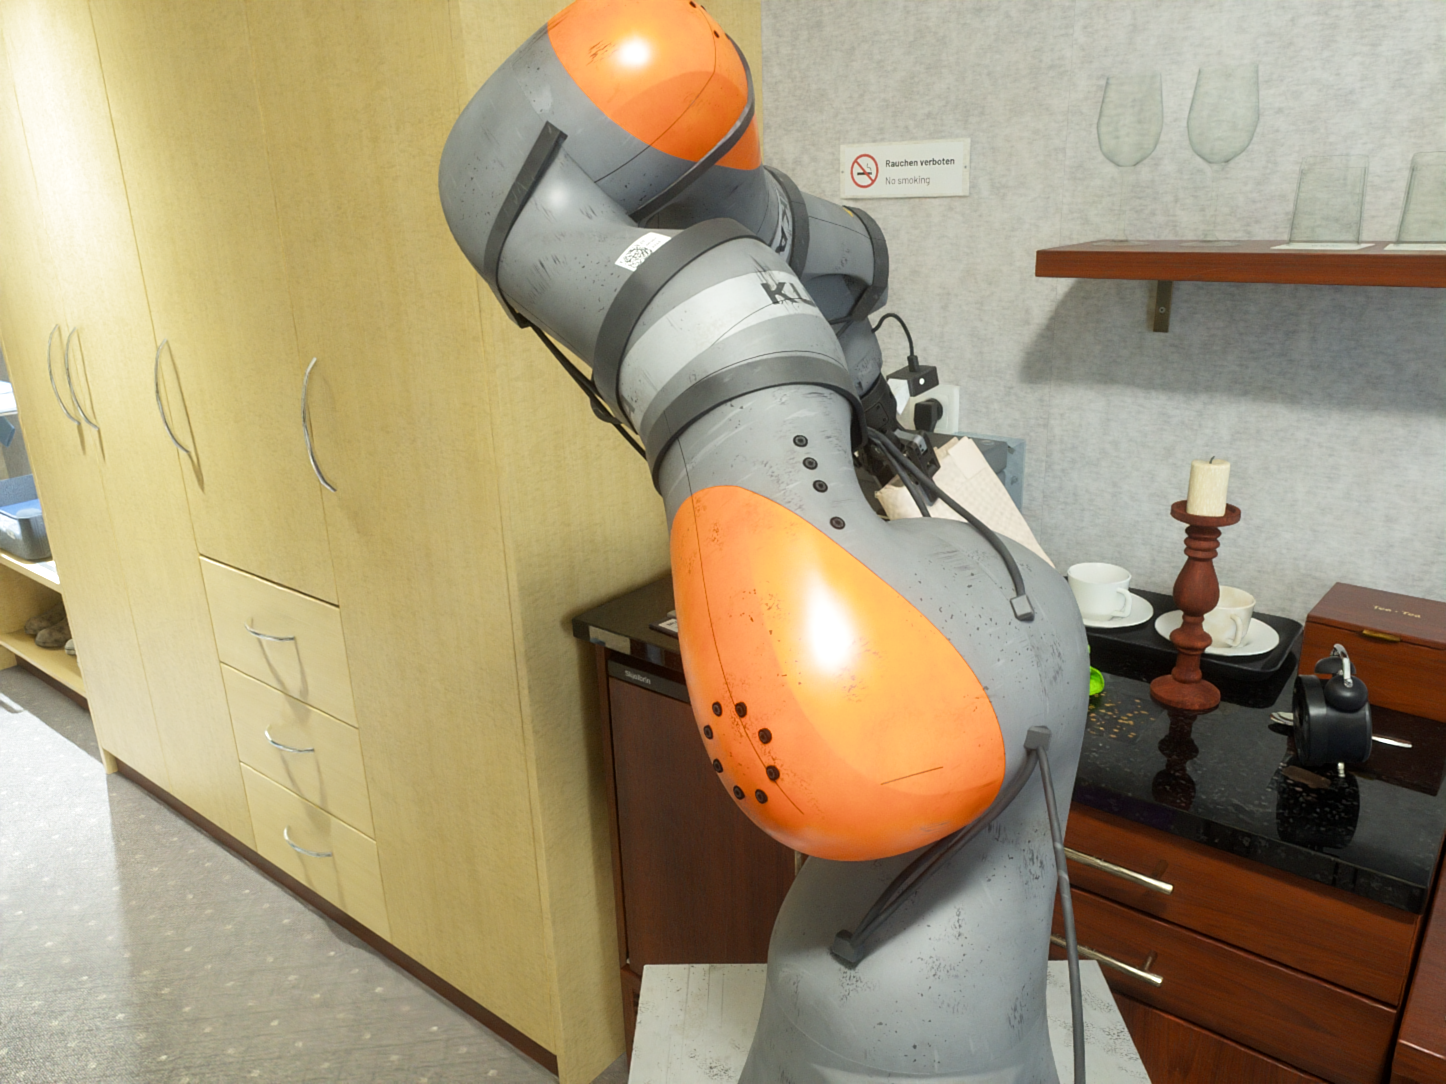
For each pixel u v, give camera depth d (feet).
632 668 4.936
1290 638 4.474
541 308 2.217
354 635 5.941
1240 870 3.349
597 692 5.428
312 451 5.487
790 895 2.194
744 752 1.694
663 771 4.991
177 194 5.874
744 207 2.598
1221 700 4.045
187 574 7.142
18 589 11.524
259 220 5.421
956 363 5.354
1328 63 4.054
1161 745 3.743
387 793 6.191
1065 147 4.743
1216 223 4.443
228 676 7.164
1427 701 3.847
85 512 8.011
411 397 5.002
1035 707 1.746
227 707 7.313
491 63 4.278
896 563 1.741
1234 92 4.275
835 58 5.326
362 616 5.830
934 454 3.791
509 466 4.714
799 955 2.048
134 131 5.989
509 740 5.250
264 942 7.158
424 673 5.583
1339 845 3.161
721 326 1.964
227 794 7.730
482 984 6.083
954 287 5.252
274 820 7.321
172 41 5.488
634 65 2.122
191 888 7.747
